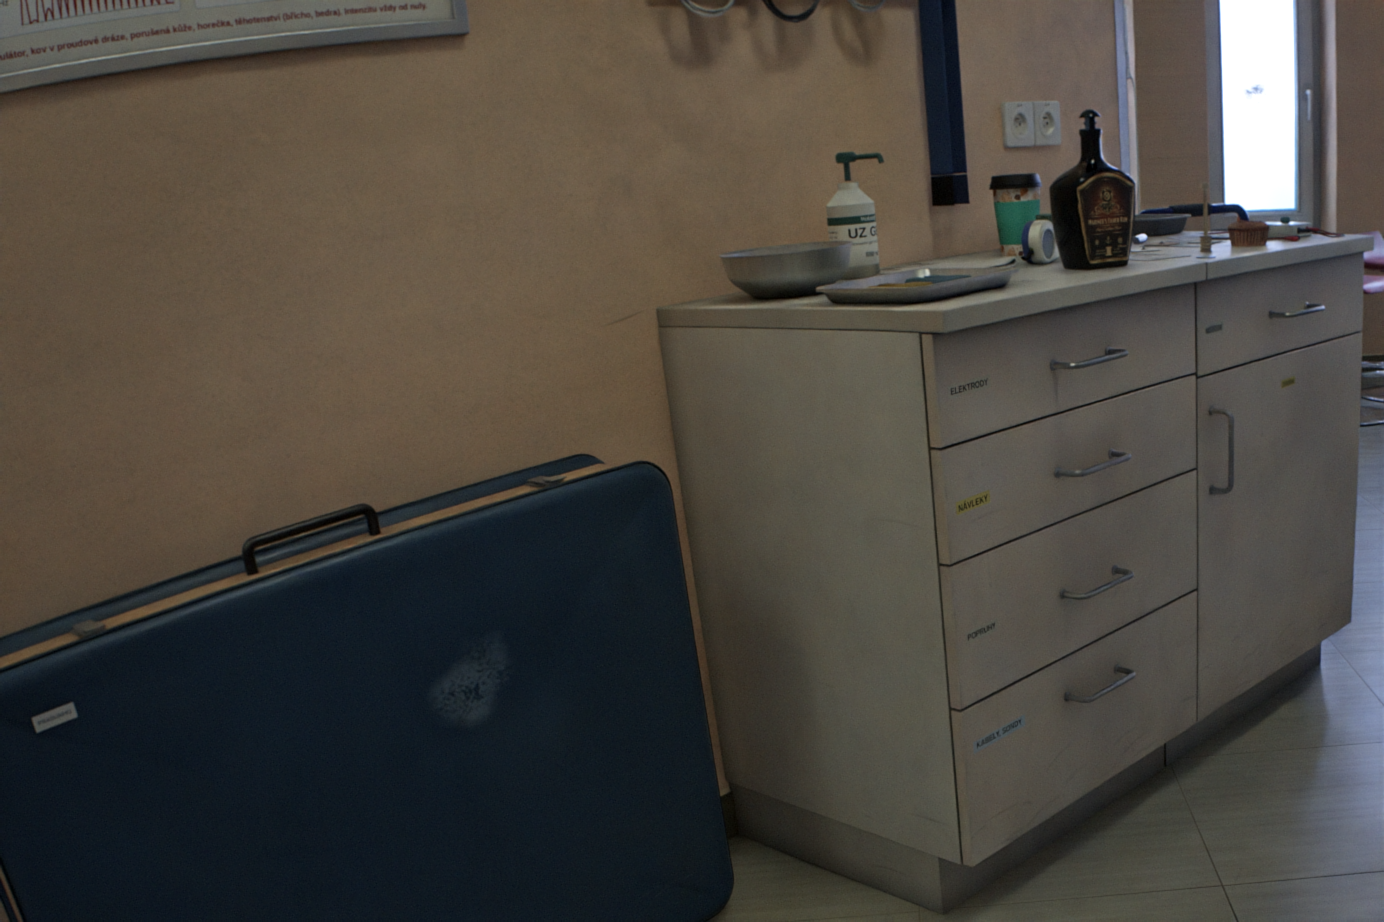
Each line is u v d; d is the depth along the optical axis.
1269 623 2.420
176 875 1.355
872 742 1.944
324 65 1.420
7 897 1.328
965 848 1.905
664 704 1.829
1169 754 2.389
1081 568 1.932
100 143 1.254
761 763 2.143
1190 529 2.132
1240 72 5.427
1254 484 2.255
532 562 1.610
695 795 1.915
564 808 1.737
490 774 1.638
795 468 1.823
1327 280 2.283
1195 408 2.057
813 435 1.775
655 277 1.868
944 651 1.777
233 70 1.340
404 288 1.587
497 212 1.653
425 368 1.641
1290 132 5.556
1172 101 5.272
